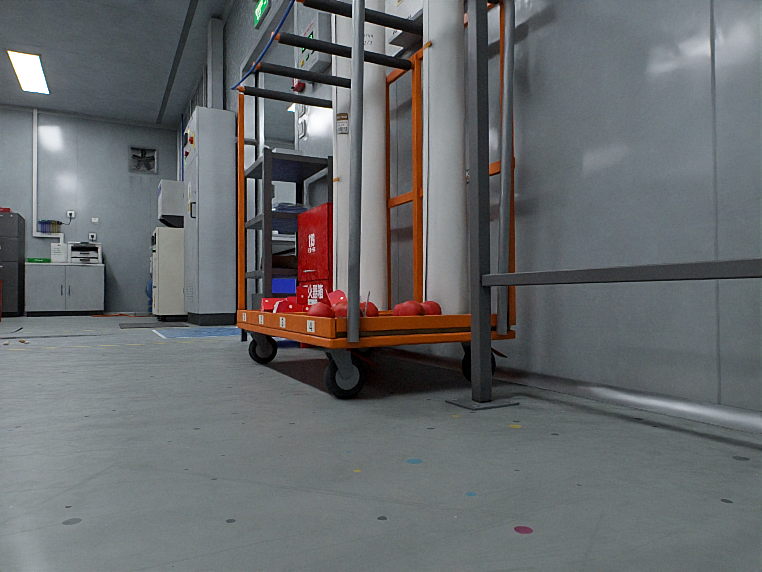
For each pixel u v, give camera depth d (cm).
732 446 80.8
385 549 48.7
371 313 131.9
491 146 153.8
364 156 175.1
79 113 758.5
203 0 472.7
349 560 46.7
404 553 47.9
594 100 121.3
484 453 78.1
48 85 655.5
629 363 113.0
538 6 137.1
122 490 64.1
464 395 123.8
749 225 92.0
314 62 263.7
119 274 782.0
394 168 205.7
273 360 195.0
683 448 79.9
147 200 801.2
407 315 125.1
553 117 132.4
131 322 509.7
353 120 110.7
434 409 108.7
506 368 147.6
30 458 77.3
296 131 311.1
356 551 48.4
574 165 126.4
